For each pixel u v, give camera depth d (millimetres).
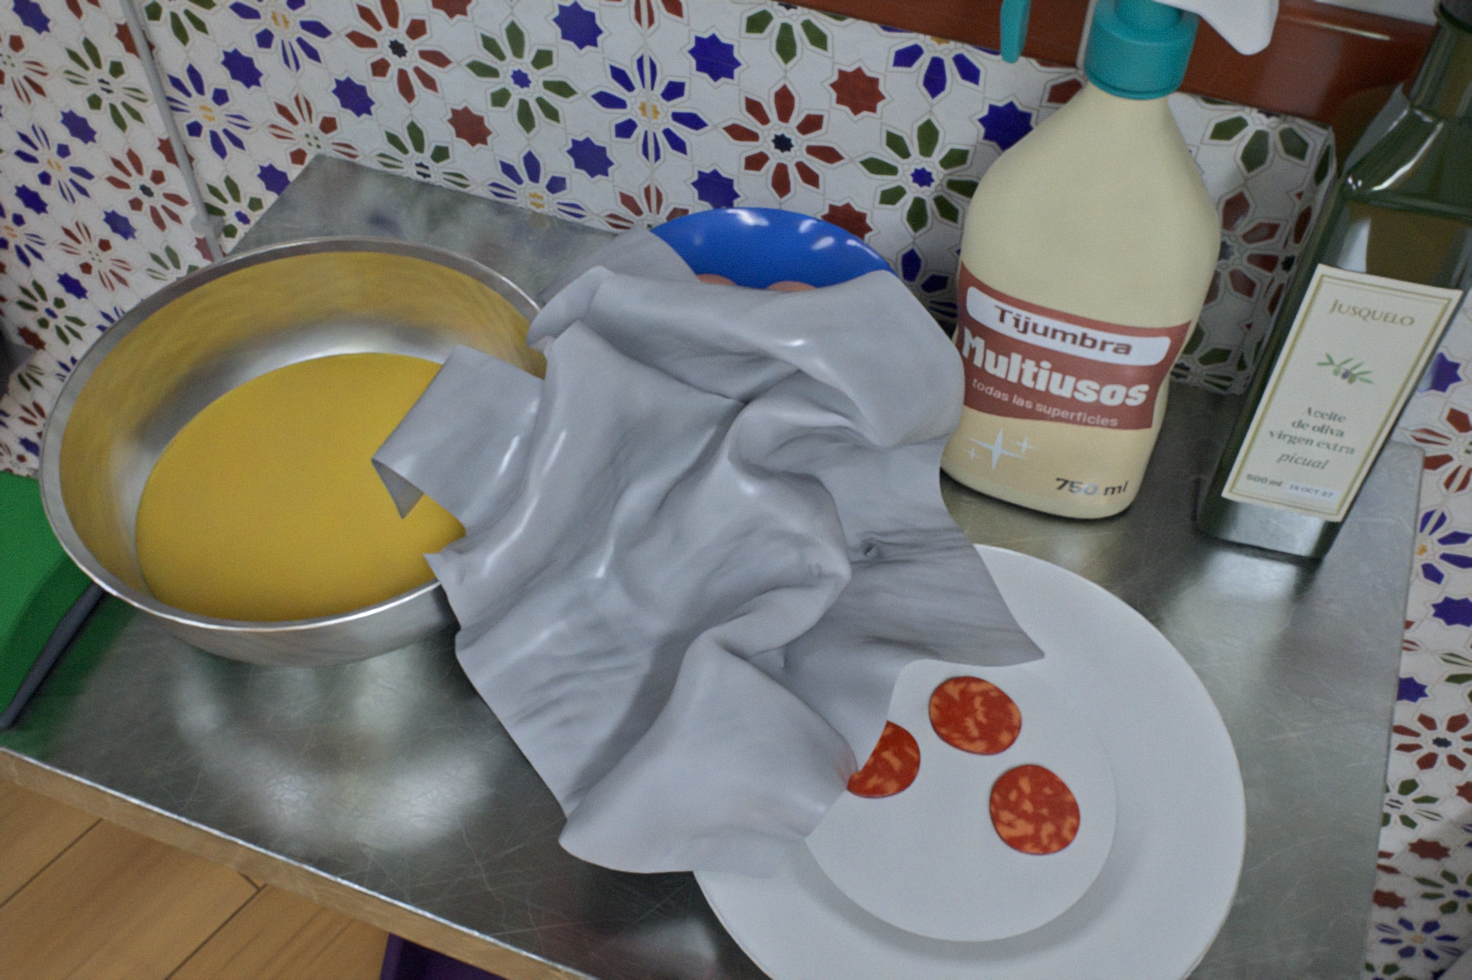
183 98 805
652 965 516
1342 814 554
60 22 796
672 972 515
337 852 542
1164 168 508
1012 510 644
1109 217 518
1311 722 578
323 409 634
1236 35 463
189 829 553
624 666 578
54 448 555
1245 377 584
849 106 646
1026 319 559
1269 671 593
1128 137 501
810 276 675
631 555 578
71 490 556
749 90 659
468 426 558
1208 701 564
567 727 564
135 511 597
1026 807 546
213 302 619
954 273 695
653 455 577
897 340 530
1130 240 521
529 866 539
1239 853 525
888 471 616
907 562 589
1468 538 701
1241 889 535
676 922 526
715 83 664
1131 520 641
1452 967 947
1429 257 495
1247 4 454
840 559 544
